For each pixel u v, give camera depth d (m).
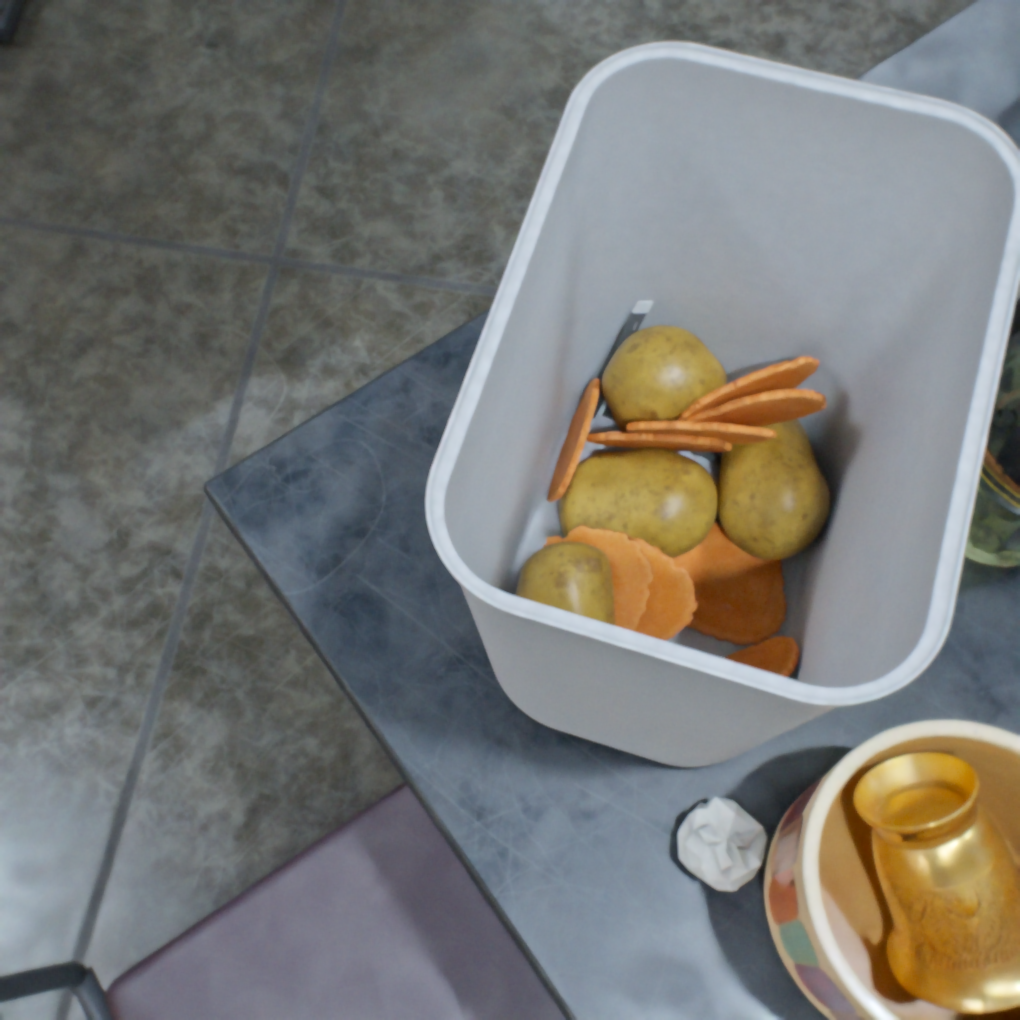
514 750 0.748
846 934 0.693
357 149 1.824
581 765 0.745
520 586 0.696
